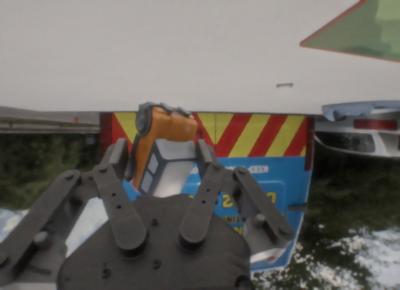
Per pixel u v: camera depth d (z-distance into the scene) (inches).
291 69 11.94
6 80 13.86
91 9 5.98
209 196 3.64
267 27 7.14
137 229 2.70
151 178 5.41
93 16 6.37
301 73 12.68
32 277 2.37
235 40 8.29
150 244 2.79
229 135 57.37
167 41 8.41
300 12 6.12
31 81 14.36
